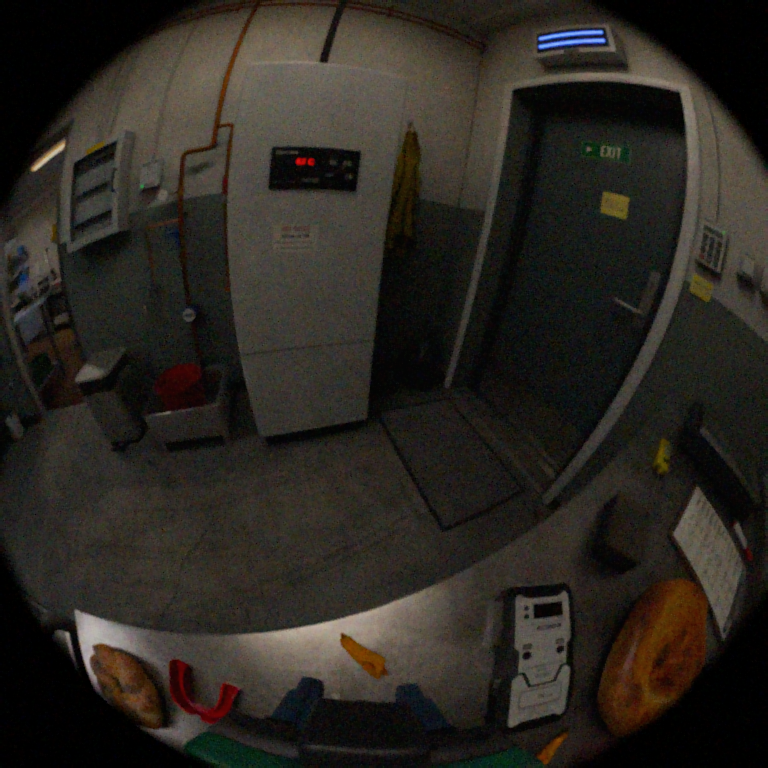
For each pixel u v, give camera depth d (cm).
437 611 16.8
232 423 139.1
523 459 145.7
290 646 12.5
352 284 98.8
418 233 153.3
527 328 148.1
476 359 187.8
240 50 39.8
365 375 127.2
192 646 9.2
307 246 83.2
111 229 63.3
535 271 133.9
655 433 39.8
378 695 9.9
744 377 30.2
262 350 98.4
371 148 69.4
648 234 67.6
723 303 35.2
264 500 105.2
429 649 13.8
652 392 68.2
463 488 125.6
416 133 104.5
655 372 66.4
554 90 60.6
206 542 80.6
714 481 24.7
